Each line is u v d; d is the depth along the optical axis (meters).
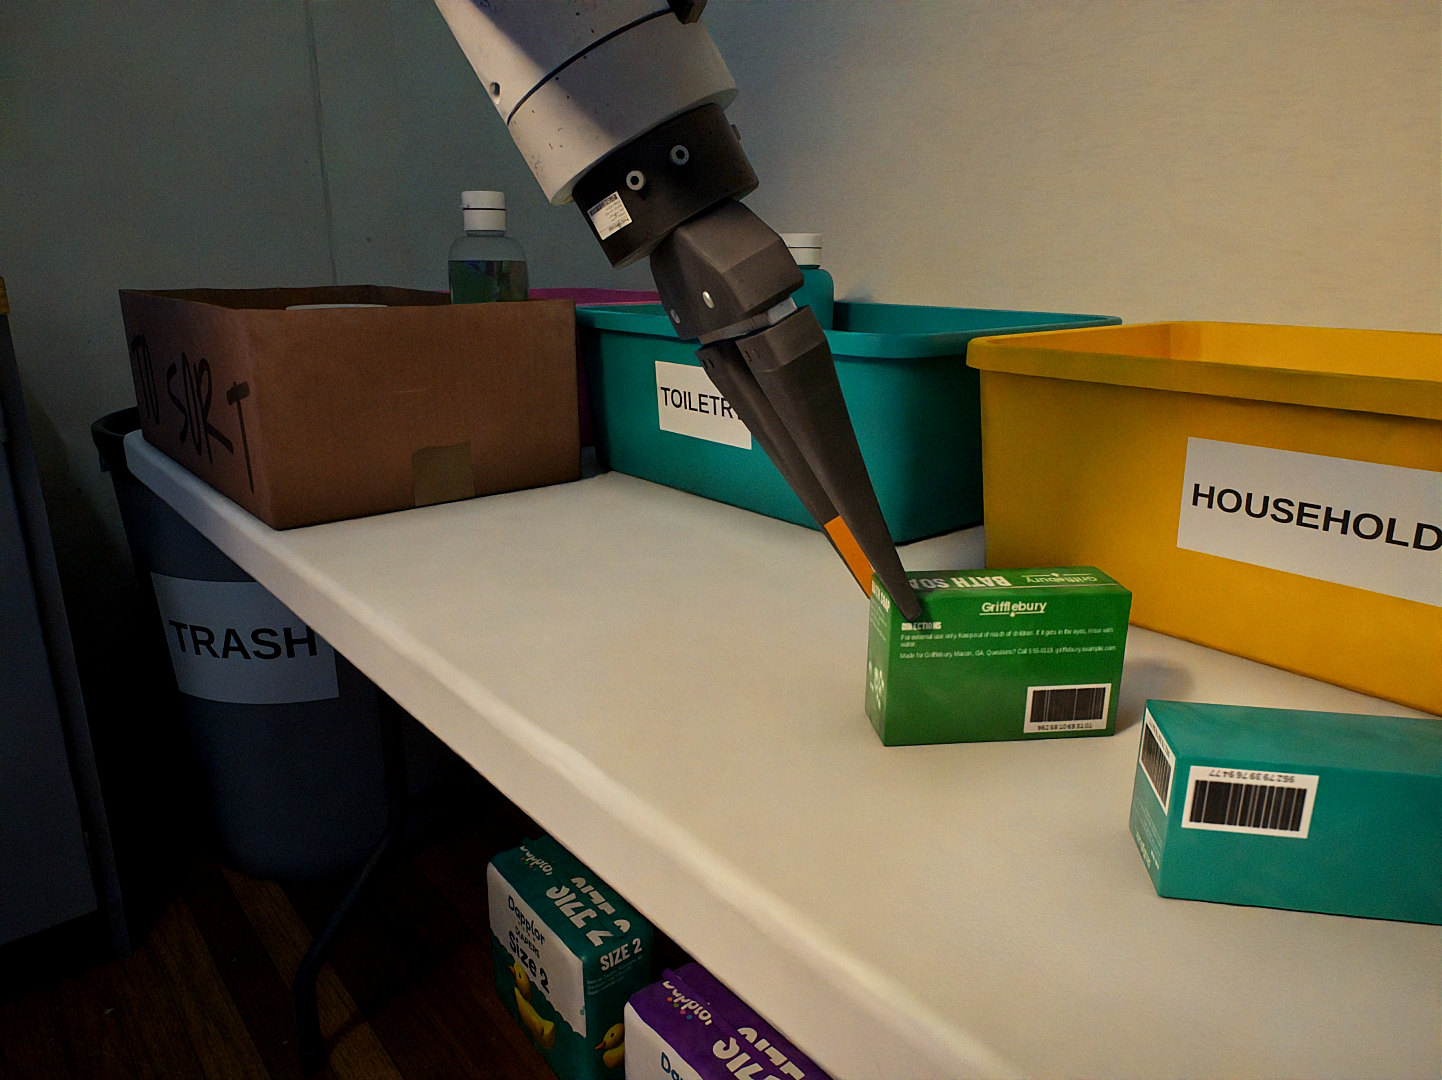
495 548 0.630
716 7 1.124
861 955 0.267
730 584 0.563
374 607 0.526
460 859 1.528
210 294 0.993
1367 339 0.622
